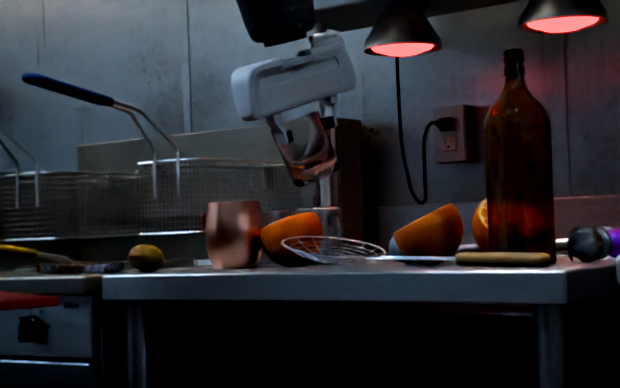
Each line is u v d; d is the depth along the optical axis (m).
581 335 2.036
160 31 2.695
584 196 2.012
